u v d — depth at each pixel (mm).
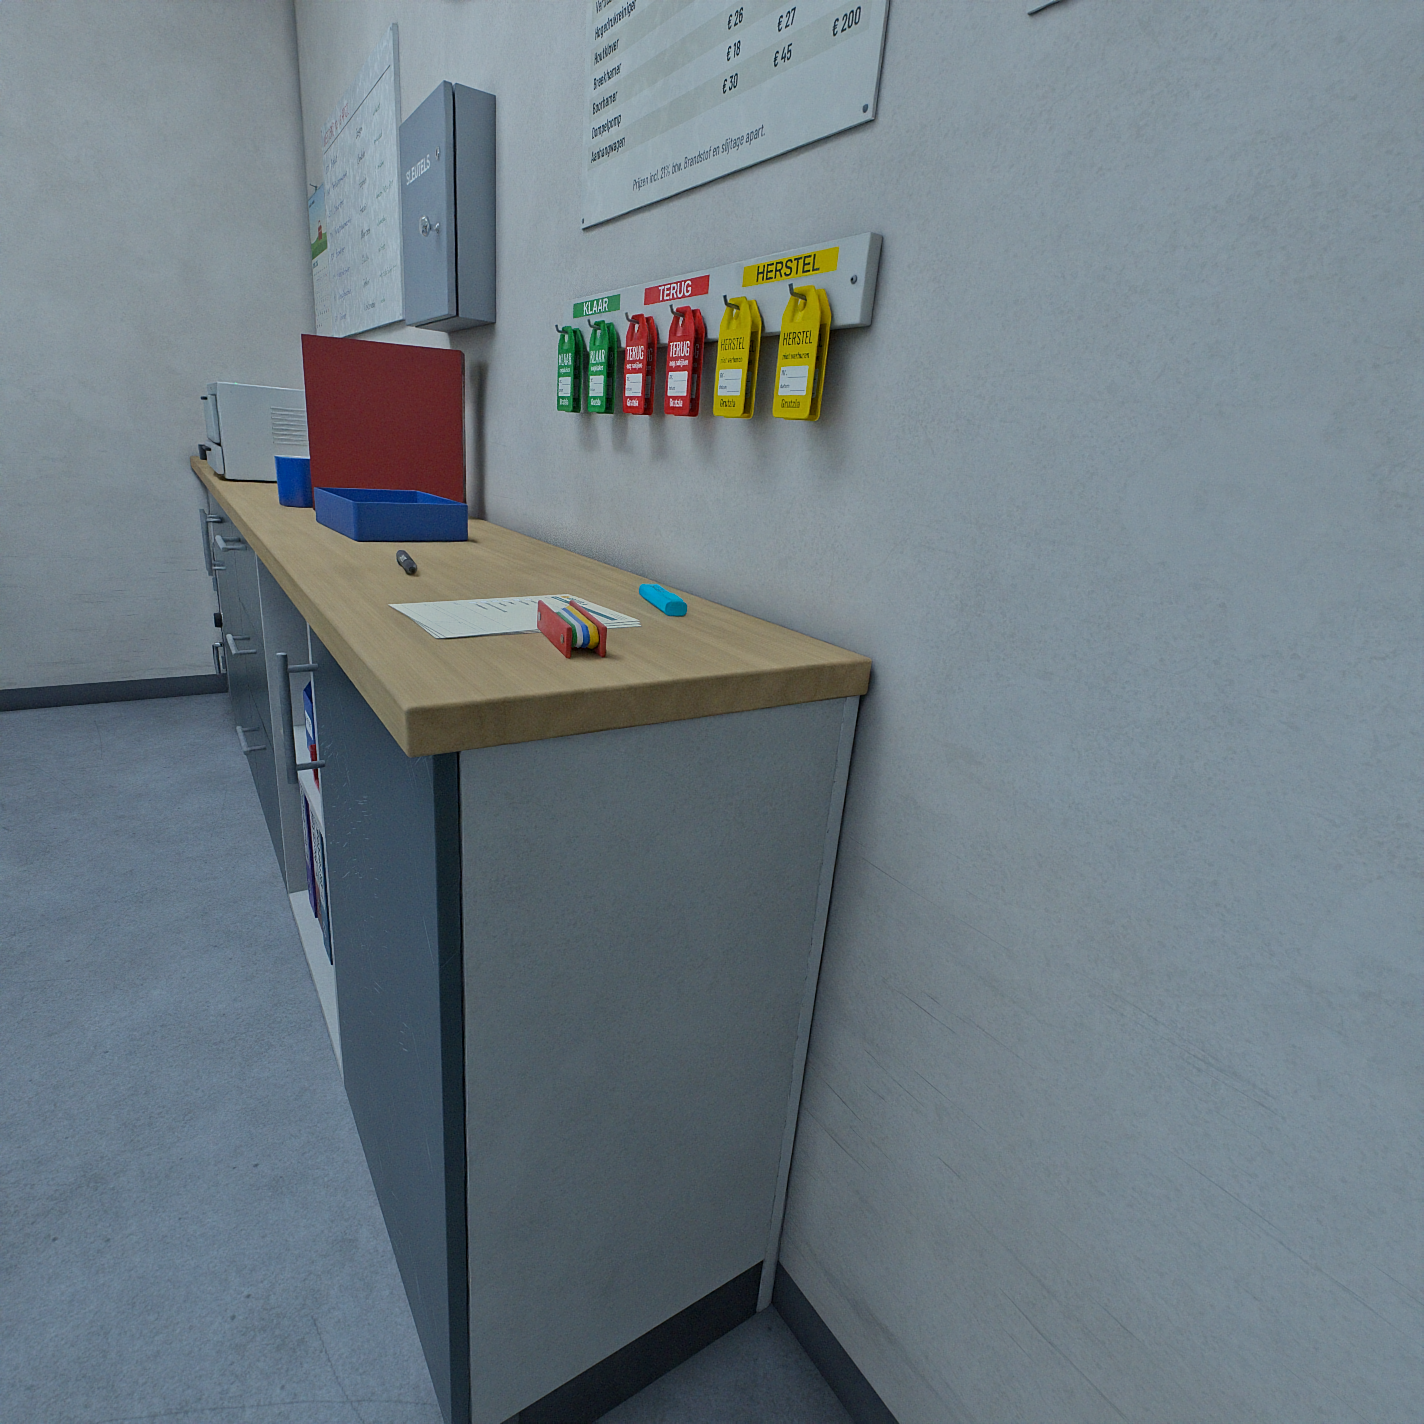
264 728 1722
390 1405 919
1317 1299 515
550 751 615
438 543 1270
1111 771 591
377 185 2006
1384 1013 468
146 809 2204
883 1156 847
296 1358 956
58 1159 1178
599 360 1097
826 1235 947
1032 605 630
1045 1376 702
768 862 793
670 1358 968
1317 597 473
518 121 1313
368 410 1519
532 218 1309
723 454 946
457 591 916
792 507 854
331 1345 973
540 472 1395
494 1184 720
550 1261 793
